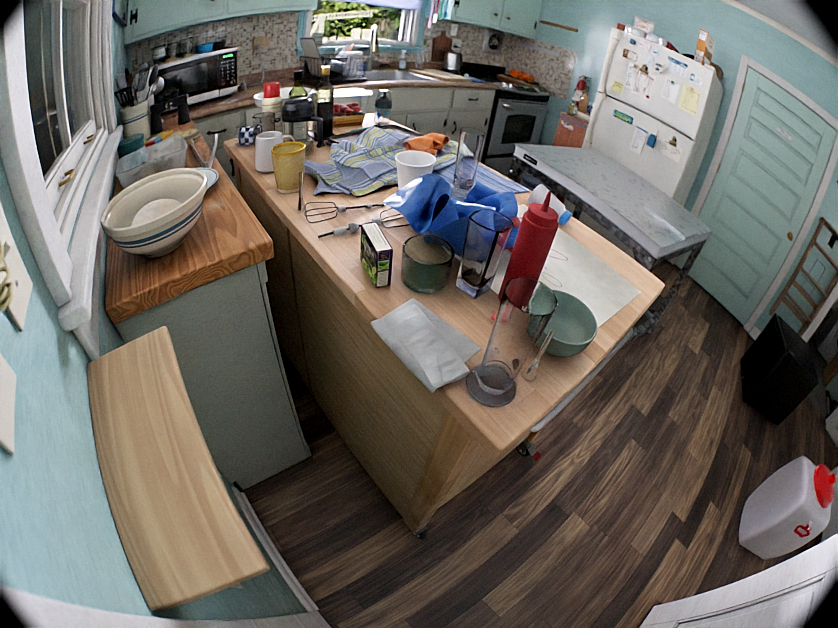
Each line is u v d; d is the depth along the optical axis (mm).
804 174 1248
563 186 1476
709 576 852
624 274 737
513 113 2788
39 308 206
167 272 533
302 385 1483
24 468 103
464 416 461
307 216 743
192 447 274
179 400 305
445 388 480
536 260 528
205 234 619
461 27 2559
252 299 688
